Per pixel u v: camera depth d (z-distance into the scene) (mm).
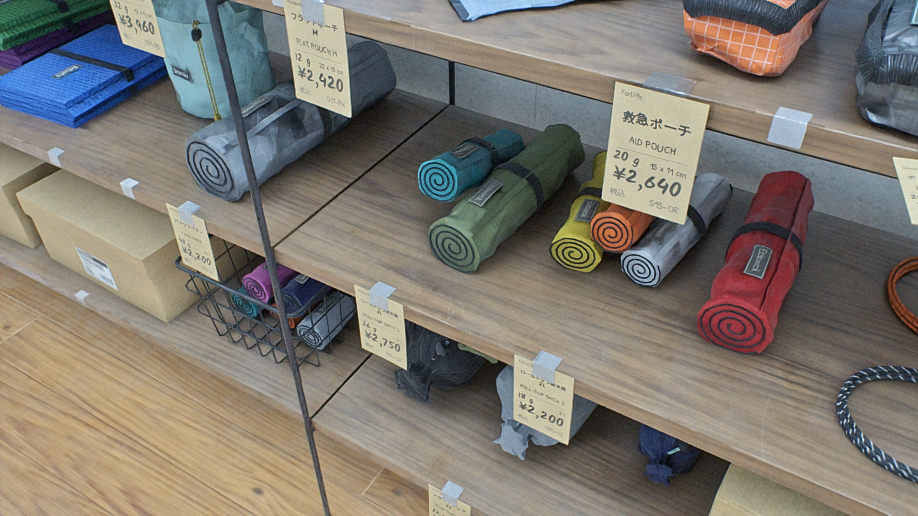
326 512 1057
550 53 478
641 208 492
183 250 861
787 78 449
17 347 1340
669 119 444
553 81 479
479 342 671
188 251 856
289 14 566
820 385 622
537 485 865
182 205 820
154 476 1138
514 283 719
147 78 1017
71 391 1263
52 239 1130
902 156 395
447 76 1005
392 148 899
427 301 702
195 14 864
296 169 869
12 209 1147
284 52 1144
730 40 436
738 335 640
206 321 1070
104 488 1124
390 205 815
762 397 613
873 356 645
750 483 670
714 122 438
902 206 788
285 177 857
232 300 1068
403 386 917
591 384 626
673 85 445
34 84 958
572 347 657
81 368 1300
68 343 1345
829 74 451
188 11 864
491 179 747
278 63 1068
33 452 1174
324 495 1032
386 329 735
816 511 649
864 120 412
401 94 997
